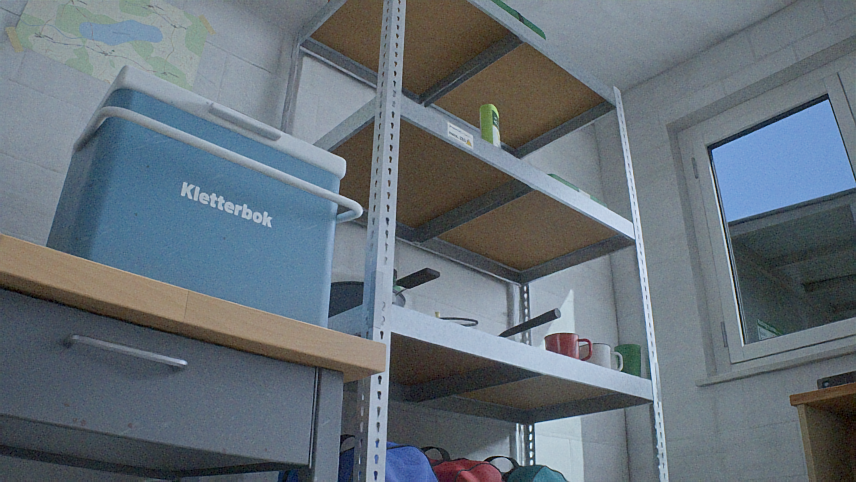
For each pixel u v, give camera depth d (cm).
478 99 204.2
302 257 96.8
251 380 79.4
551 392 167.7
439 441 168.7
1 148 118.7
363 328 108.7
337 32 178.4
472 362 141.6
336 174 107.2
